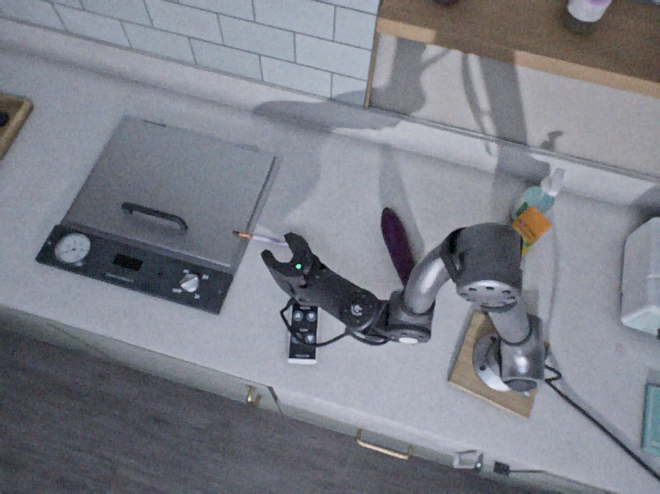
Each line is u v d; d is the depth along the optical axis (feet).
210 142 3.541
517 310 1.993
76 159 3.502
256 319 3.065
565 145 3.239
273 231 3.324
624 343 3.092
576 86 2.806
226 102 3.758
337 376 2.938
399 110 3.385
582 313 3.164
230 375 3.472
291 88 3.454
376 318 2.378
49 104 3.694
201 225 3.261
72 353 5.698
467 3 2.243
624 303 3.115
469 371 2.938
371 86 3.220
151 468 5.230
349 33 2.887
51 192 3.384
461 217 3.425
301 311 3.025
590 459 2.800
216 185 3.394
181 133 3.564
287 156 3.582
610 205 3.512
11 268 3.144
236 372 2.926
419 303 2.034
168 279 3.098
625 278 3.198
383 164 3.585
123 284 3.073
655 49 2.165
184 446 5.331
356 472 5.288
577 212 3.477
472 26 2.183
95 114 3.672
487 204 3.477
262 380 2.912
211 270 3.134
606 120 2.962
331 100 3.434
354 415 3.415
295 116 3.680
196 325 3.035
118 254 3.154
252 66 3.367
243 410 5.508
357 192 3.477
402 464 5.339
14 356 5.660
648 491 2.743
